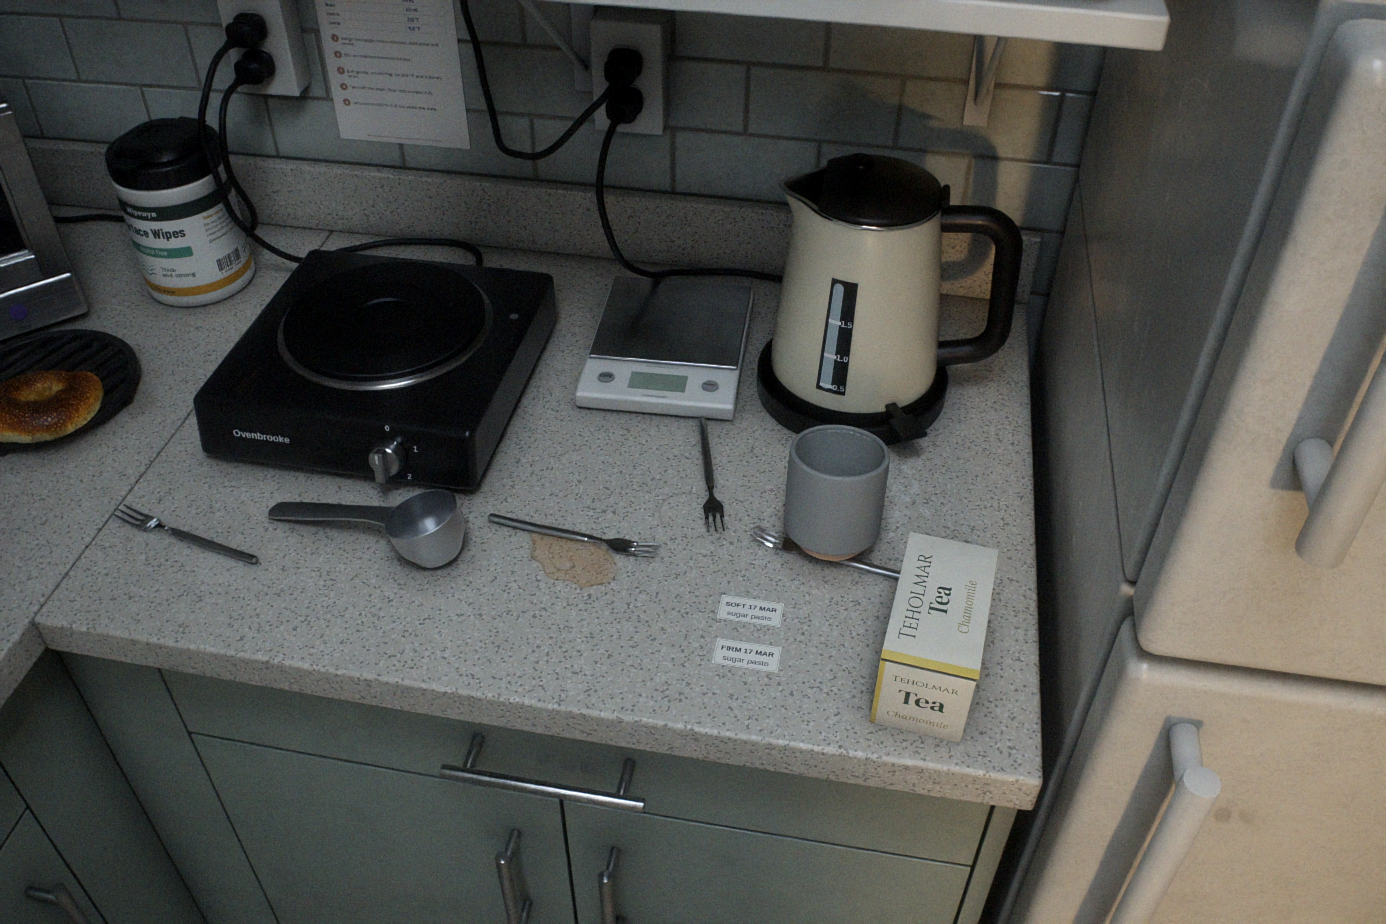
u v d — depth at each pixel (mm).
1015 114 1156
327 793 1105
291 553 993
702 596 960
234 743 1079
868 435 972
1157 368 721
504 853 1047
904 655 821
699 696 886
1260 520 606
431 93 1257
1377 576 615
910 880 1017
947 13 723
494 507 1035
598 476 1065
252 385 1050
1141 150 845
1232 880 815
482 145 1289
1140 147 850
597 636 928
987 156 1192
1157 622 669
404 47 1228
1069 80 1124
